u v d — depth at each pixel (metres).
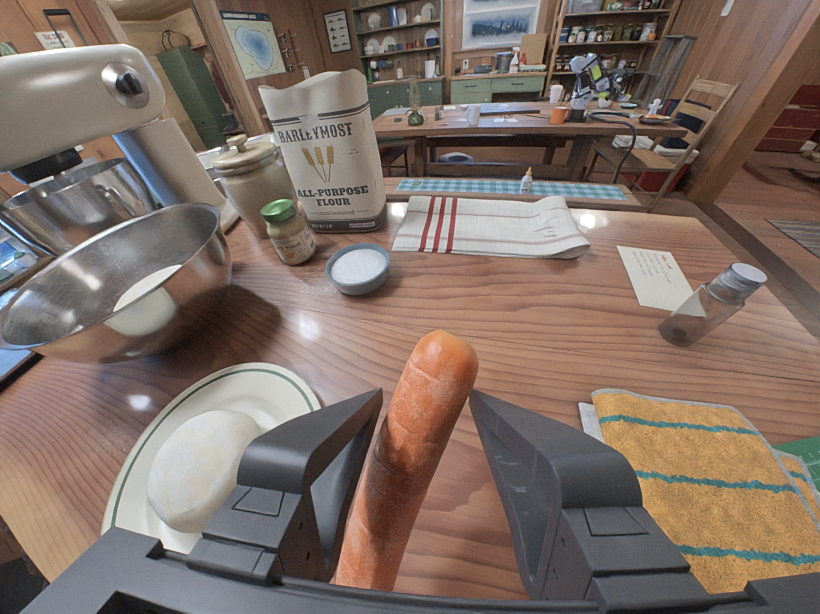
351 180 0.383
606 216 0.419
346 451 0.099
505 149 3.331
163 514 0.147
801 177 2.067
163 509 0.148
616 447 0.171
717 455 0.155
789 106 2.523
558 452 0.059
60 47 1.208
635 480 0.050
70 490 0.196
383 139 3.966
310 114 0.323
